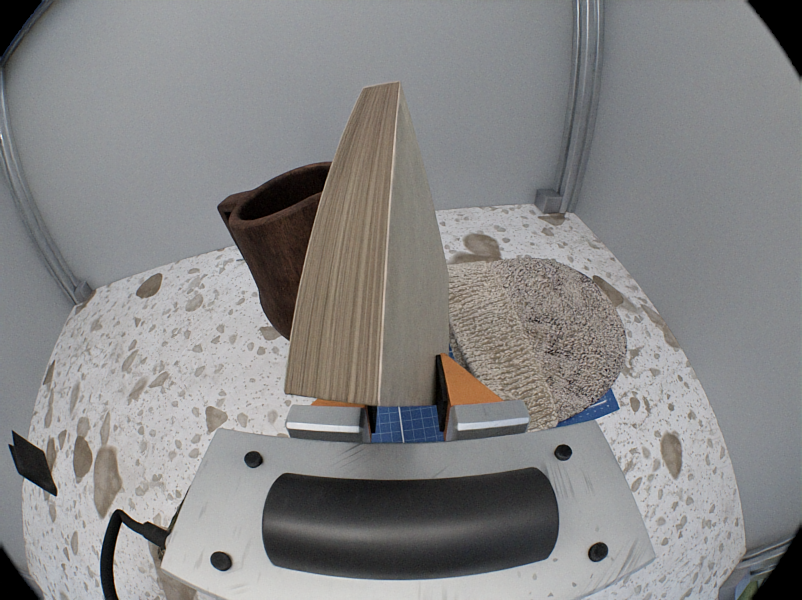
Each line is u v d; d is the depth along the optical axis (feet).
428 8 0.848
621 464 0.675
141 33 0.540
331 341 0.201
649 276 1.117
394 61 1.047
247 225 0.627
